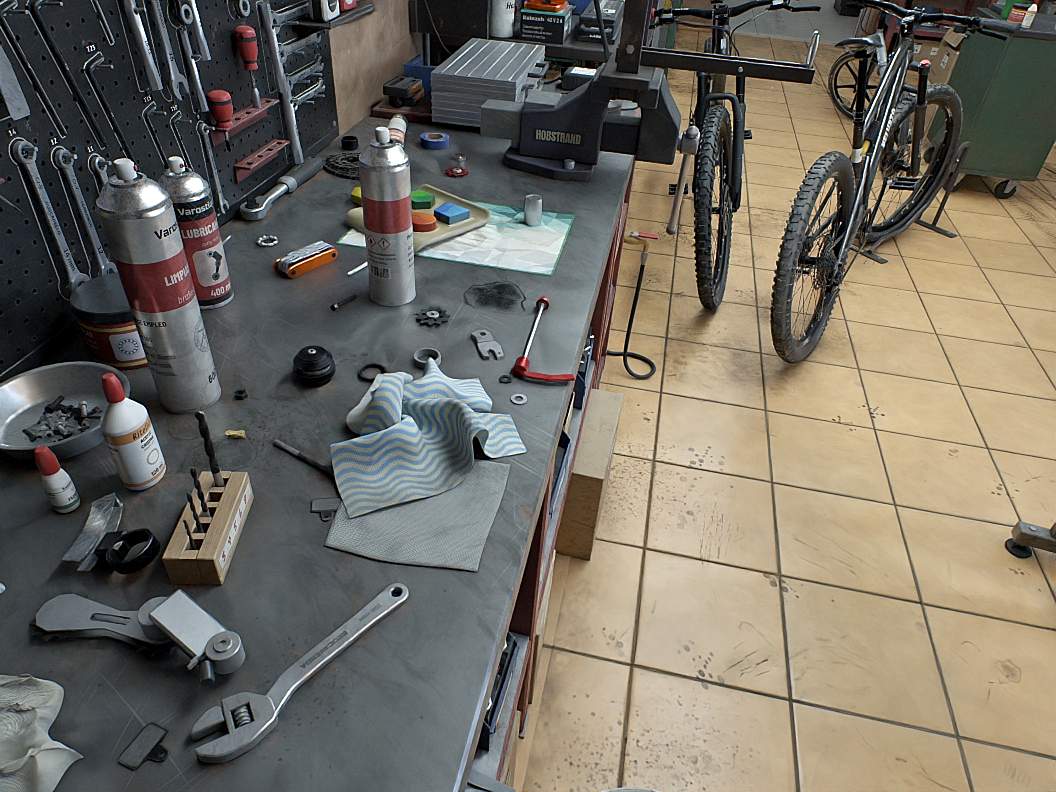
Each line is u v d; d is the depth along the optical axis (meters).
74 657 0.575
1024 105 3.602
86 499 0.706
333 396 0.854
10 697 0.531
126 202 0.666
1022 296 3.054
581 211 1.319
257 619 0.612
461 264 1.132
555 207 1.326
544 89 1.881
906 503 2.029
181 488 0.725
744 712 1.510
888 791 1.399
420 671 0.583
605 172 1.480
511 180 1.417
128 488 0.715
